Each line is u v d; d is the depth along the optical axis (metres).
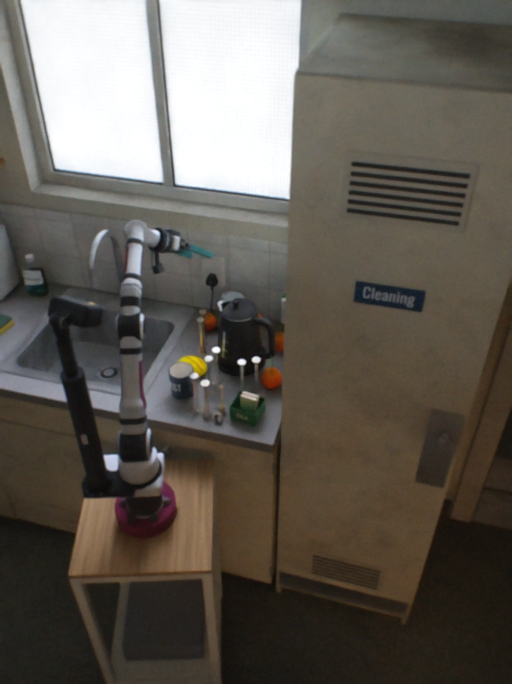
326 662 2.226
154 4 1.835
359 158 1.272
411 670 2.203
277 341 2.124
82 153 2.232
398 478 1.826
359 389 1.657
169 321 2.300
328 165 1.302
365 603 2.275
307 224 1.399
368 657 2.240
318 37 1.687
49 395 1.994
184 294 2.348
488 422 2.317
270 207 2.134
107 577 1.637
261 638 2.294
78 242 2.333
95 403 1.965
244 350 2.018
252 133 2.015
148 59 1.960
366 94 1.196
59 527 2.523
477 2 1.537
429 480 1.794
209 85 1.958
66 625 2.329
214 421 1.904
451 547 2.589
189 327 2.271
